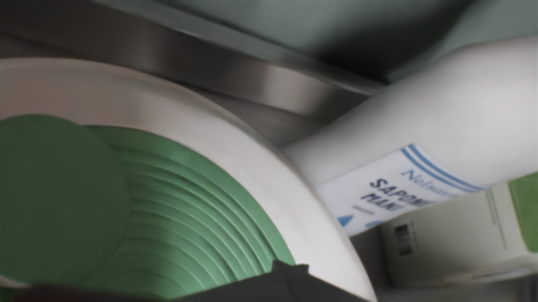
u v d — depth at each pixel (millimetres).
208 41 407
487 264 458
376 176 343
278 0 427
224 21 445
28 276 134
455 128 298
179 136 222
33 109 192
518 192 454
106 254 148
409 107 312
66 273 140
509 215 446
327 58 505
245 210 228
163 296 192
